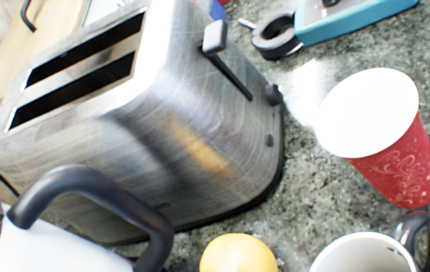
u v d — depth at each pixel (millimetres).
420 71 570
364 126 488
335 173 561
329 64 652
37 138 542
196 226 630
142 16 568
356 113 479
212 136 525
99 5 843
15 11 962
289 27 733
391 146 413
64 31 776
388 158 425
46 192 460
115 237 660
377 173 444
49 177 461
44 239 480
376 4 624
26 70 646
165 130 507
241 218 599
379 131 495
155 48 507
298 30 671
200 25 546
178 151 526
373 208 514
